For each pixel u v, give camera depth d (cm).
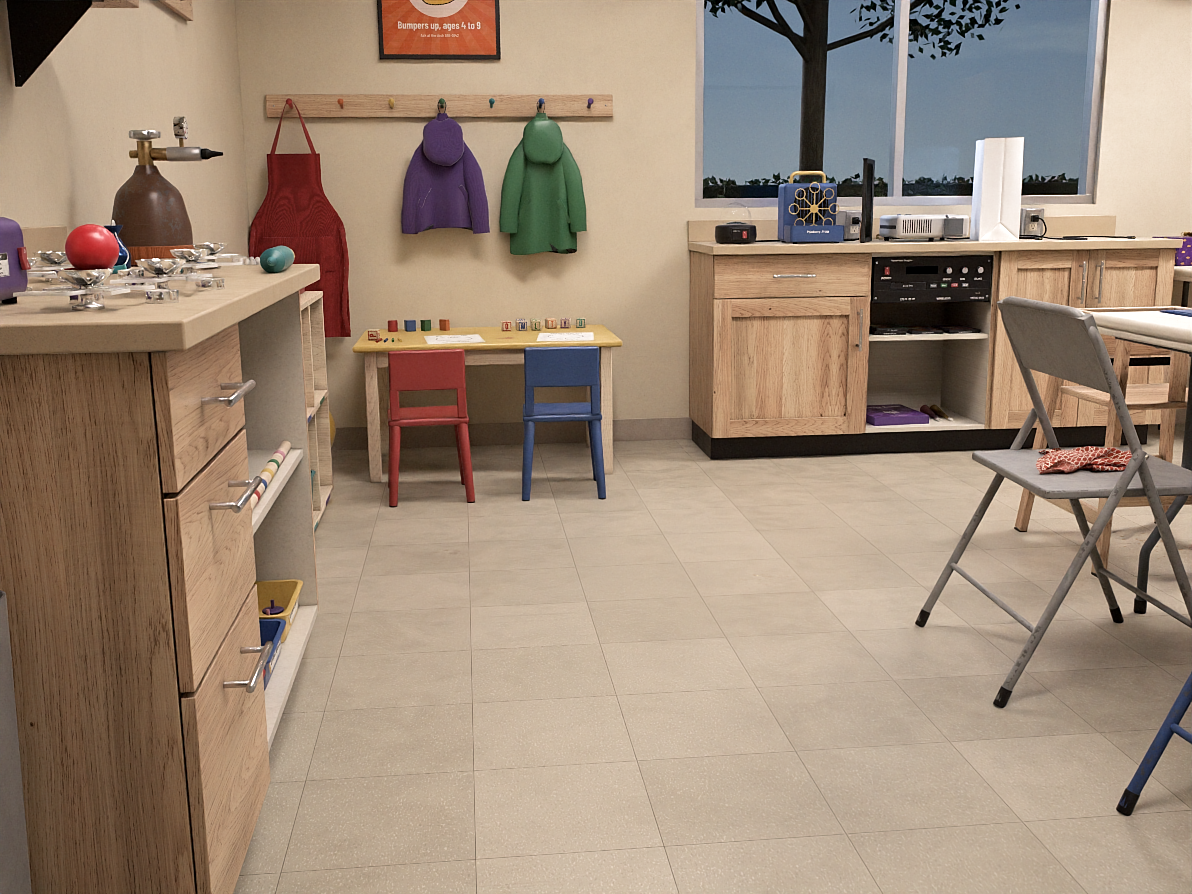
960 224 474.3
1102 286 478.5
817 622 294.4
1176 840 192.9
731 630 289.5
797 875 184.0
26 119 238.6
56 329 132.8
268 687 228.3
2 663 132.4
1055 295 477.9
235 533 172.1
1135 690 251.8
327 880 184.0
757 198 508.8
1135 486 243.2
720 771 217.9
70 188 264.1
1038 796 207.6
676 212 503.7
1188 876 182.7
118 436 136.9
